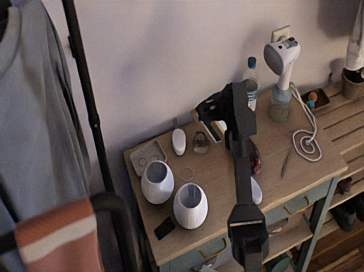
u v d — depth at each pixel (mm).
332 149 1462
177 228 1291
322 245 2138
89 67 1236
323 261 2086
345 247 2129
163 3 1219
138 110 1428
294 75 1702
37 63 933
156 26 1256
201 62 1427
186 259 1326
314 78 1777
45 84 998
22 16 857
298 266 1909
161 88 1415
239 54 1487
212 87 1526
